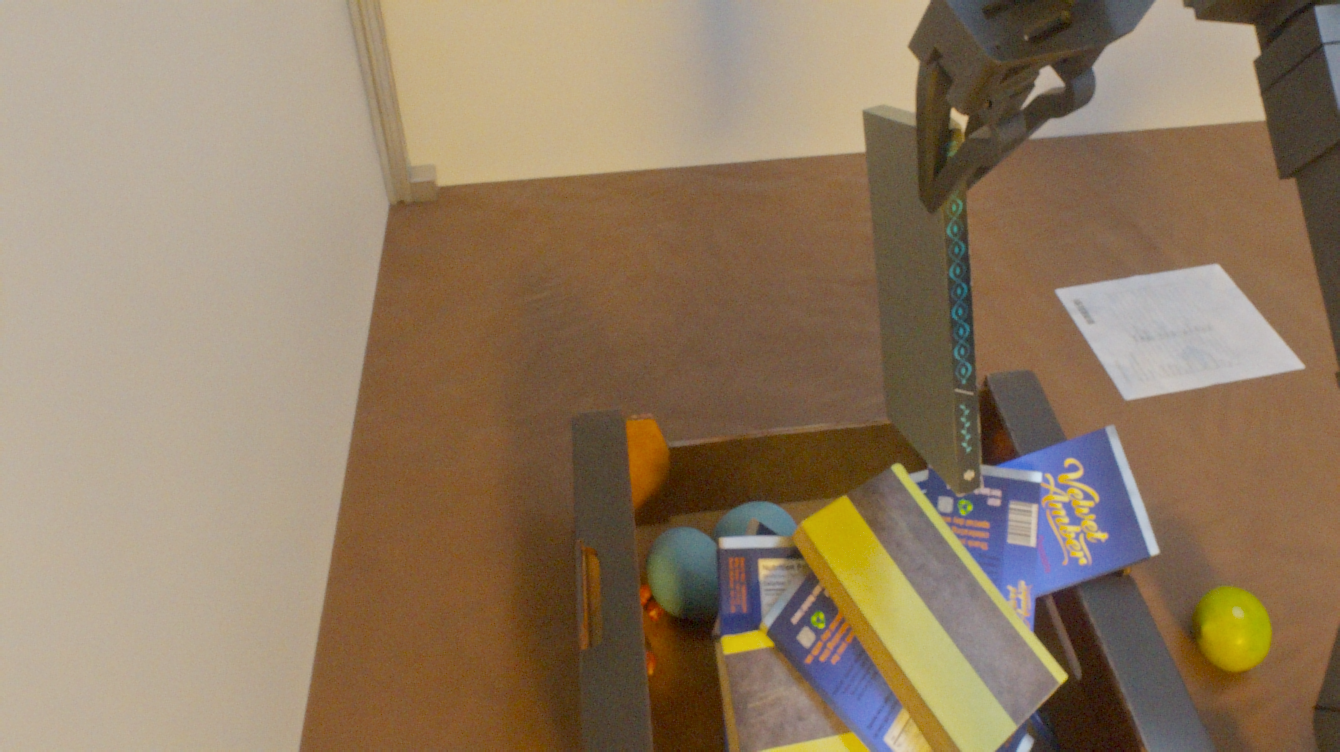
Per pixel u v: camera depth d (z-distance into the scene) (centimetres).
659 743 69.2
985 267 105.6
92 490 43.8
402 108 109.4
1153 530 82.3
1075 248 107.9
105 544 44.6
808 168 118.2
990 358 96.2
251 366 64.9
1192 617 73.7
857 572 60.1
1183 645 75.1
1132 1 39.7
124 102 49.2
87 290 44.4
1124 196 114.4
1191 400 92.4
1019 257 106.8
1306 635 75.7
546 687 72.7
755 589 62.8
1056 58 36.6
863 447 80.6
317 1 87.3
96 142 46.1
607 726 57.8
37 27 41.7
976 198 114.1
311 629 74.1
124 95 49.3
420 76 107.5
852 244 108.3
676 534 74.0
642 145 116.0
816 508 83.1
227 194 62.5
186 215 55.9
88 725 42.2
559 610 77.1
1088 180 116.6
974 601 61.7
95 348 44.8
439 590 78.3
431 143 112.3
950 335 48.9
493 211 112.4
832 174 117.4
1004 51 35.4
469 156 113.9
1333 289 27.7
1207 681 73.1
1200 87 121.4
